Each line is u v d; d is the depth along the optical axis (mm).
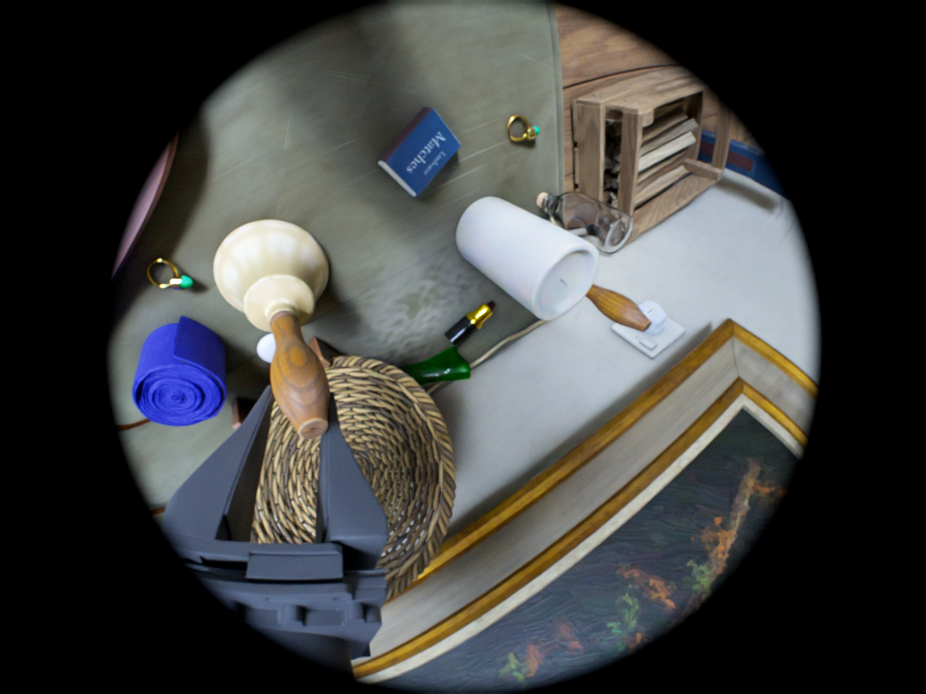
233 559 81
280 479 274
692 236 612
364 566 113
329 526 100
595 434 360
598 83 451
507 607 293
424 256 291
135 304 183
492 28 194
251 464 119
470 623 288
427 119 204
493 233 252
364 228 245
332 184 213
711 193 695
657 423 367
